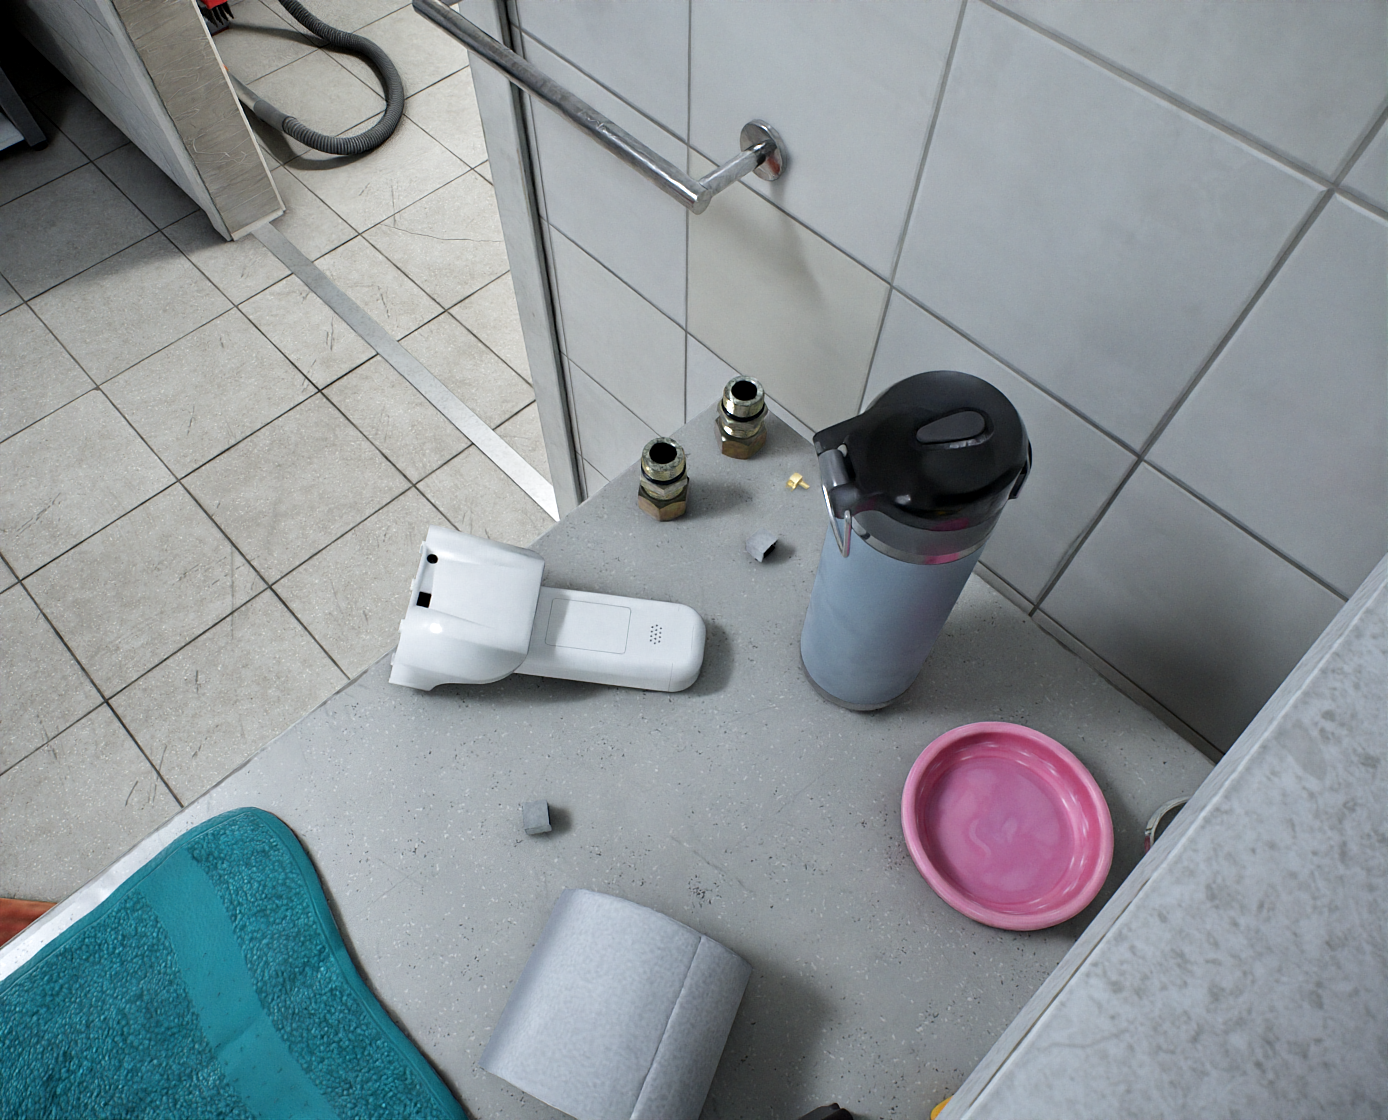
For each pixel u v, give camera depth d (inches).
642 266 35.32
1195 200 18.58
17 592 65.91
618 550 27.66
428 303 78.96
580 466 53.49
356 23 97.23
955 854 23.23
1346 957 6.91
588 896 20.23
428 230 83.04
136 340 76.86
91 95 88.97
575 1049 18.23
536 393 50.13
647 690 25.59
